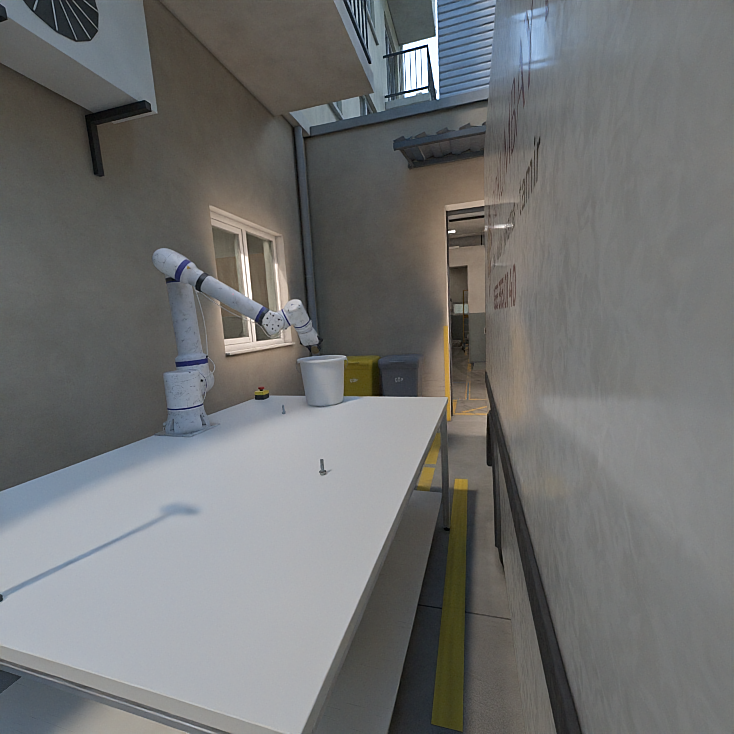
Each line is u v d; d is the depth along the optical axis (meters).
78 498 1.138
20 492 1.209
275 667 0.539
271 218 3.869
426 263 4.498
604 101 0.285
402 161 4.405
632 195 0.238
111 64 1.783
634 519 0.244
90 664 0.564
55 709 1.125
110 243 2.141
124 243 2.227
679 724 0.197
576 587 0.389
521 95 0.727
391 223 4.541
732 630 0.154
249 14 2.672
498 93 1.280
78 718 1.094
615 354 0.270
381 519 0.916
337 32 2.878
